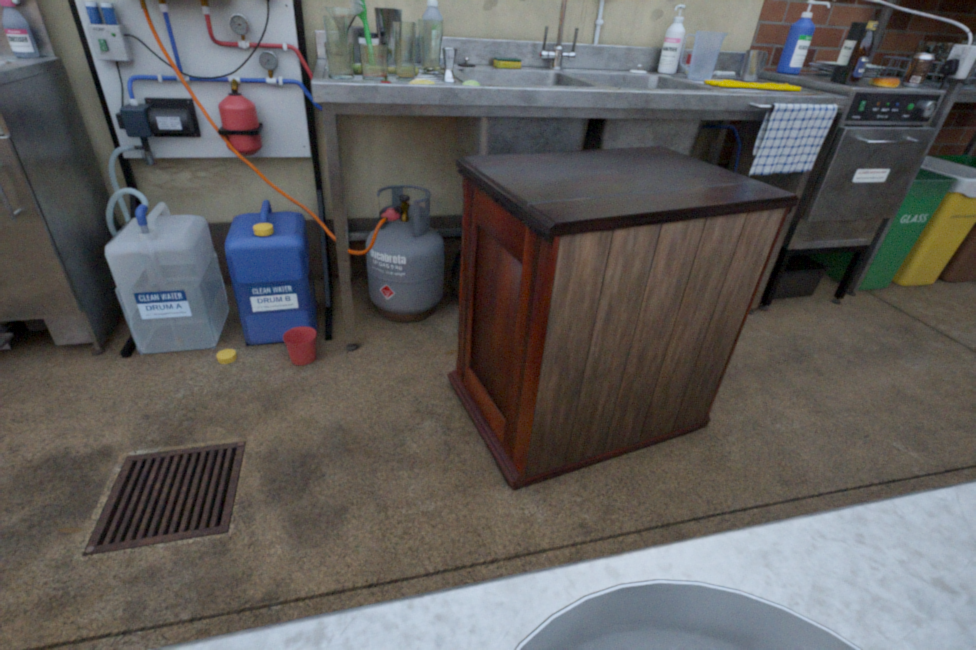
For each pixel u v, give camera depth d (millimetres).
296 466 1389
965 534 247
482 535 1243
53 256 1523
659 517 1317
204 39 1695
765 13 2168
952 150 2816
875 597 217
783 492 1410
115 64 1673
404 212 1906
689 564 225
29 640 990
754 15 2161
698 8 2091
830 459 1528
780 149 1753
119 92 1715
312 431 1504
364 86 1389
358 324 2005
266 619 1048
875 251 2349
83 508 1242
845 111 1845
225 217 2078
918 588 222
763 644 156
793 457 1527
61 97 1615
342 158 2066
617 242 1051
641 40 2104
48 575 1099
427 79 1556
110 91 1708
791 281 2350
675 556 228
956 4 2358
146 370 1695
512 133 1633
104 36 1586
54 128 1562
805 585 220
